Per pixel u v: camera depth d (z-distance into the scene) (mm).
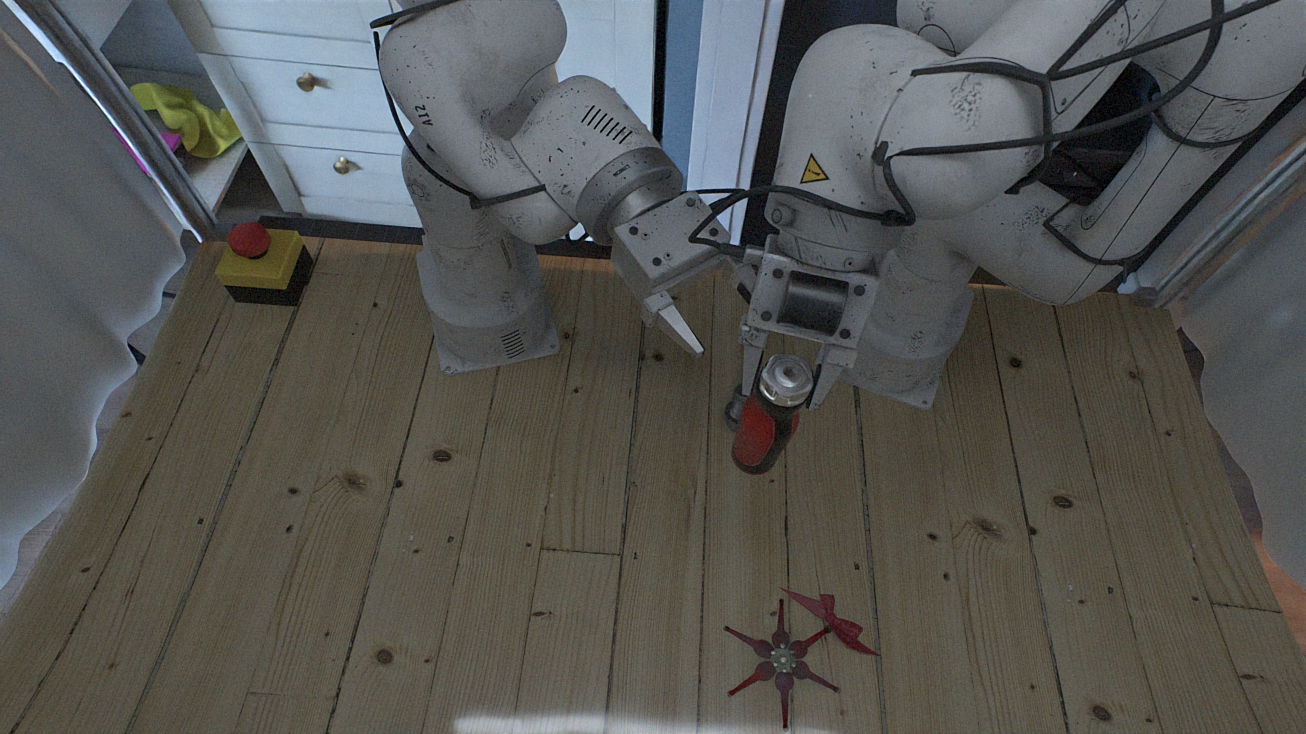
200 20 1540
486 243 743
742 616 743
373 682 705
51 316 751
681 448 830
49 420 755
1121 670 730
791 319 450
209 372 861
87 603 734
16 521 753
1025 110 365
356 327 897
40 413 745
